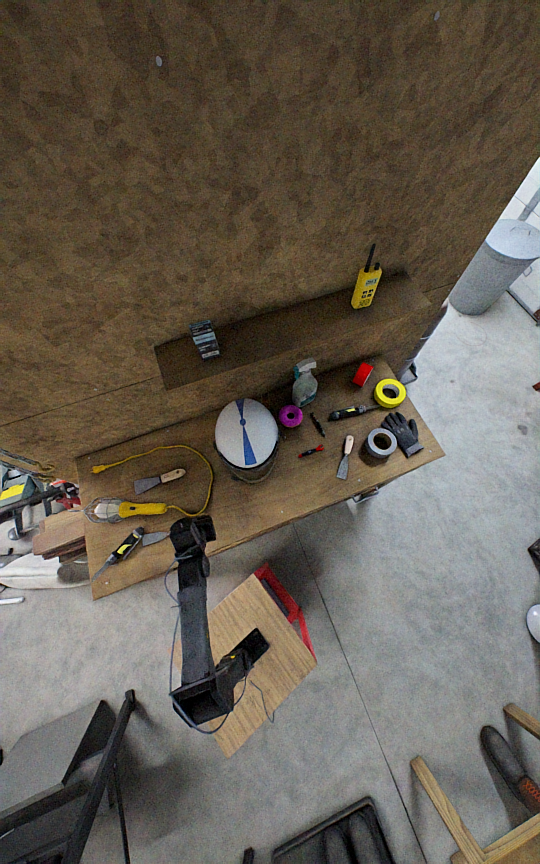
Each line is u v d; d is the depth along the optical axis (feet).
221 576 5.857
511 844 3.200
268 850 4.397
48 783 3.945
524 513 6.309
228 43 1.268
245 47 1.295
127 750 4.844
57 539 4.205
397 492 6.501
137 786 4.675
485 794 4.620
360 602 5.667
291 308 2.780
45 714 5.031
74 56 1.153
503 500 6.420
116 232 1.733
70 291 1.931
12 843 3.879
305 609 5.626
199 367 2.519
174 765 4.770
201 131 1.483
